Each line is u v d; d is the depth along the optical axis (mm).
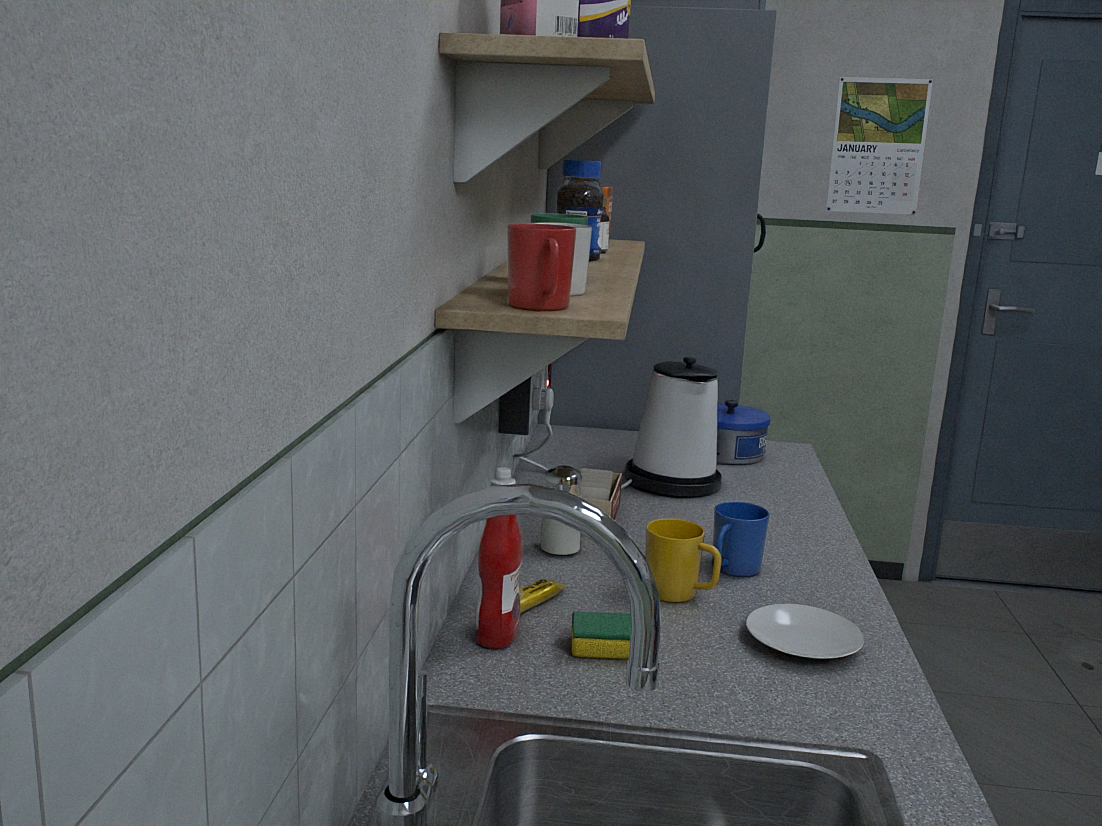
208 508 590
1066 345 3516
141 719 512
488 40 1075
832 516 1766
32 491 418
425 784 877
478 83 1176
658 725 1102
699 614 1370
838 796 1023
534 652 1248
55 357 428
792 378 3627
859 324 3551
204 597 577
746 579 1489
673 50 2070
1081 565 3706
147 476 515
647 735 1078
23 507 413
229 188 587
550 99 1171
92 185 446
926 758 1063
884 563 3755
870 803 981
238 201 601
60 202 423
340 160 784
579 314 1167
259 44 615
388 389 951
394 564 1024
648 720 1110
